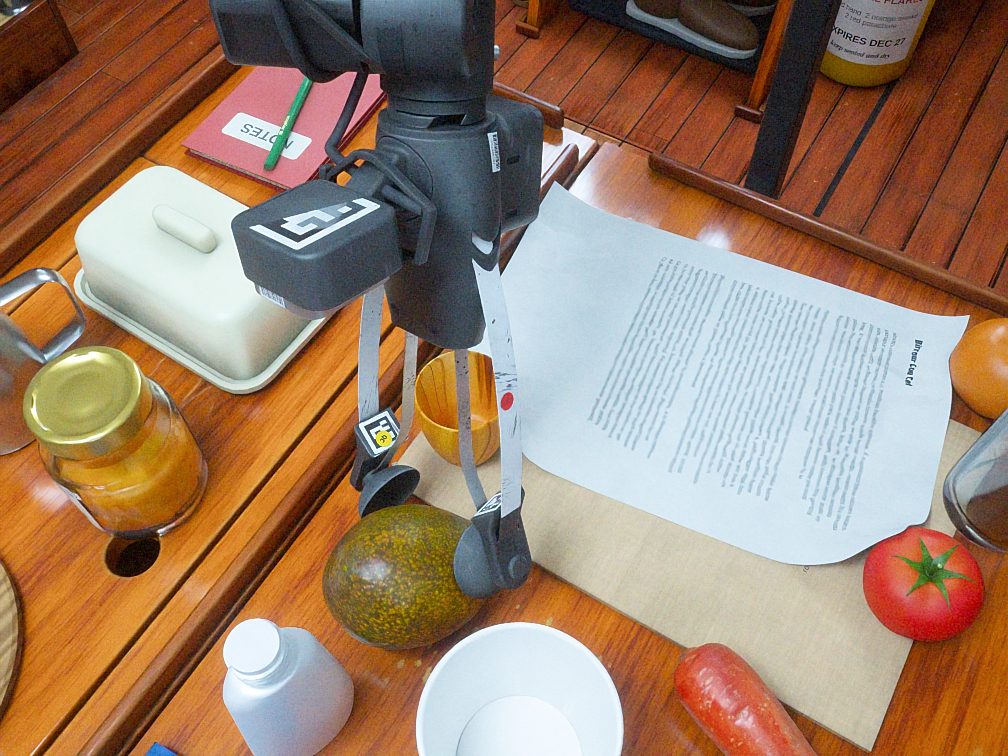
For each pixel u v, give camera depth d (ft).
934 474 1.858
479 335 1.397
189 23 6.479
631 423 1.930
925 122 5.877
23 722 1.638
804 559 1.752
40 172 5.734
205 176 2.334
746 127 5.872
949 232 5.395
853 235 2.146
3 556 1.803
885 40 5.725
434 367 1.794
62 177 5.716
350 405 1.975
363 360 1.596
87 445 1.545
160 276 1.915
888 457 1.881
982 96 5.997
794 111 3.409
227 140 2.354
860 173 5.651
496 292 1.338
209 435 1.940
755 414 1.938
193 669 1.701
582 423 1.931
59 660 1.695
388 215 1.169
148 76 6.191
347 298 1.162
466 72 1.145
